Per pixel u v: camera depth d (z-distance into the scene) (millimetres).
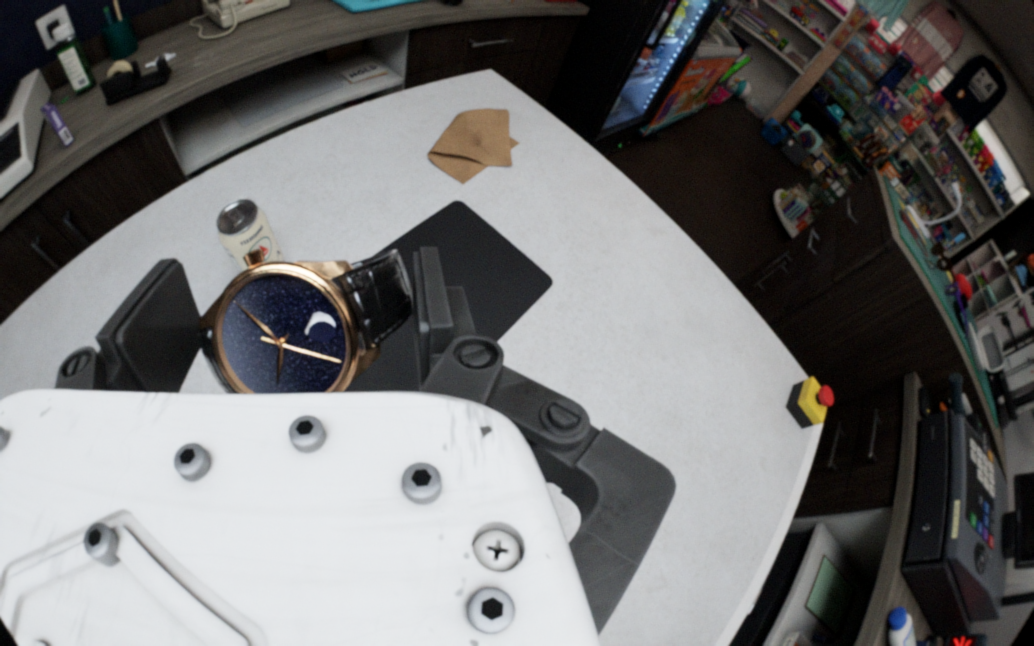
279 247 420
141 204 526
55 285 305
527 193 636
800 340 901
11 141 206
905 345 631
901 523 397
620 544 51
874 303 671
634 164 2179
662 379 531
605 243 629
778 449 528
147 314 64
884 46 2060
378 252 500
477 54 992
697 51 1664
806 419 545
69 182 344
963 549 244
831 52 2528
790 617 503
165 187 556
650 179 2150
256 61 523
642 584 378
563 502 411
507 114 657
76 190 366
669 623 356
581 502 66
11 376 216
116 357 53
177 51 481
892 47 1989
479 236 559
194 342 88
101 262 354
